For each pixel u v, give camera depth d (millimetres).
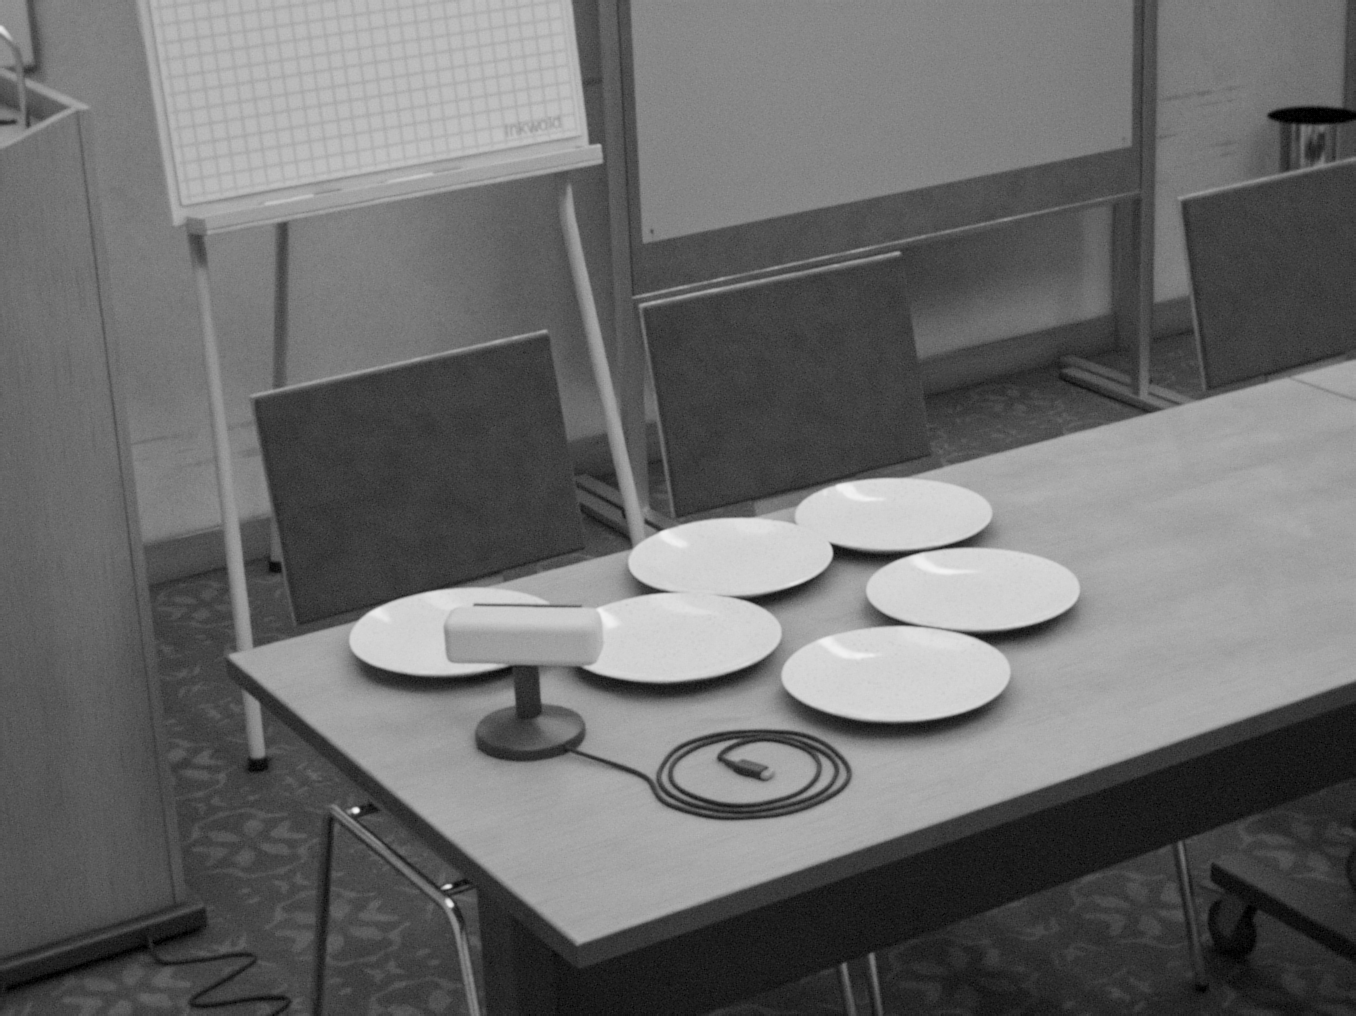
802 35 4876
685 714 2498
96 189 3315
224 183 3997
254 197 4028
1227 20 5860
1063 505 2961
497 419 3289
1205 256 3817
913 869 2744
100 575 3460
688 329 3439
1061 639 2620
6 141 3250
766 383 3498
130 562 3477
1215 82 5891
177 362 4796
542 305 5157
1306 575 2743
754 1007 3430
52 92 3374
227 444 4068
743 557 2834
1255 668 2536
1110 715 2455
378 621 2695
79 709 3497
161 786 3591
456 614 2428
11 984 3533
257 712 4126
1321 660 2546
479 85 4185
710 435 3464
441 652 2638
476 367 3271
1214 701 2472
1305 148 5780
